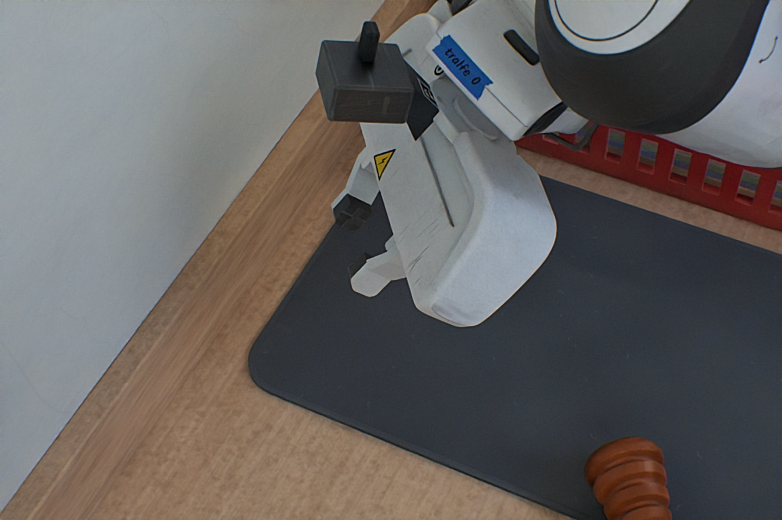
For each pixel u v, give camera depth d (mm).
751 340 787
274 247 844
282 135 840
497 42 577
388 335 798
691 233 847
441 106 645
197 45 692
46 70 570
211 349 798
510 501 721
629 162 865
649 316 802
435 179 644
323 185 889
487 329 799
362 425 754
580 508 714
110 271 685
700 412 754
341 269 834
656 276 823
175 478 737
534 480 726
